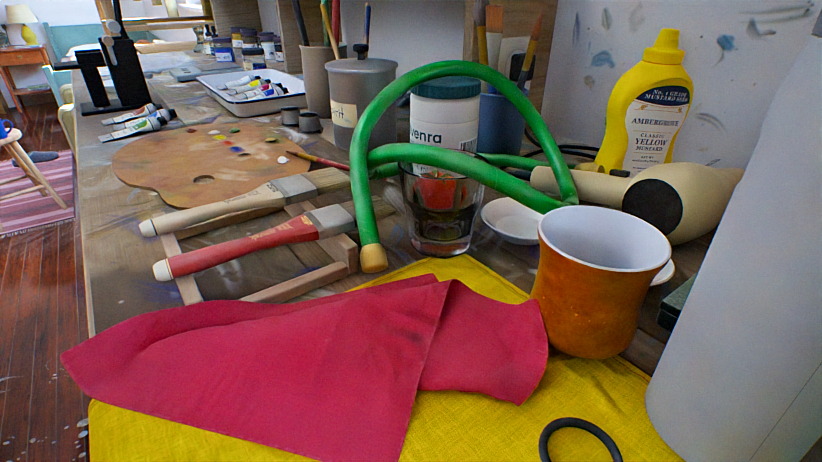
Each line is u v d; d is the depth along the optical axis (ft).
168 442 0.777
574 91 2.344
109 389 0.863
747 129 1.746
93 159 2.050
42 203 7.991
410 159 1.180
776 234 0.532
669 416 0.749
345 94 2.004
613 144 1.624
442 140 1.595
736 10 1.654
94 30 14.738
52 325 5.162
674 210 1.232
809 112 0.479
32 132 11.893
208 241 1.403
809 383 0.566
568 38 2.276
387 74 2.006
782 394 0.588
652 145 1.589
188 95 3.218
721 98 1.788
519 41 2.061
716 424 0.670
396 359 0.929
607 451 0.772
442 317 1.071
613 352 0.894
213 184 1.760
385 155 1.241
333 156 2.098
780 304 0.547
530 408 0.851
